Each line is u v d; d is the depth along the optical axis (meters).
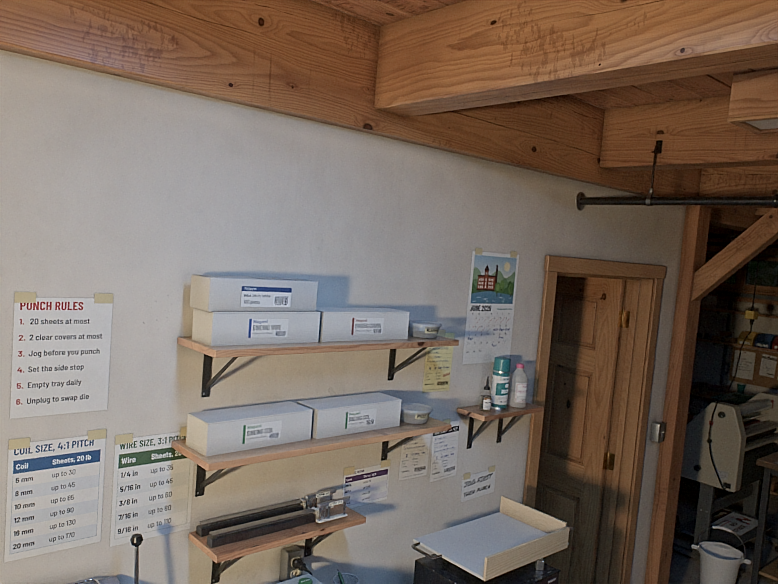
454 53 1.799
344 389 2.168
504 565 2.011
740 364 6.922
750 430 4.759
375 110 2.056
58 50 1.463
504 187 2.582
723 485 4.592
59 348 1.583
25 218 1.507
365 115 2.032
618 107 2.812
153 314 1.725
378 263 2.205
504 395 2.556
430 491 2.490
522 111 2.514
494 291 2.607
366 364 2.218
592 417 3.632
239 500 1.953
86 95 1.564
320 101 1.921
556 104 2.646
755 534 4.904
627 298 3.528
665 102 2.668
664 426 3.580
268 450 1.772
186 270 1.771
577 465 3.701
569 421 3.752
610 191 3.075
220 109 1.785
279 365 1.994
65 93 1.534
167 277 1.739
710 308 6.866
